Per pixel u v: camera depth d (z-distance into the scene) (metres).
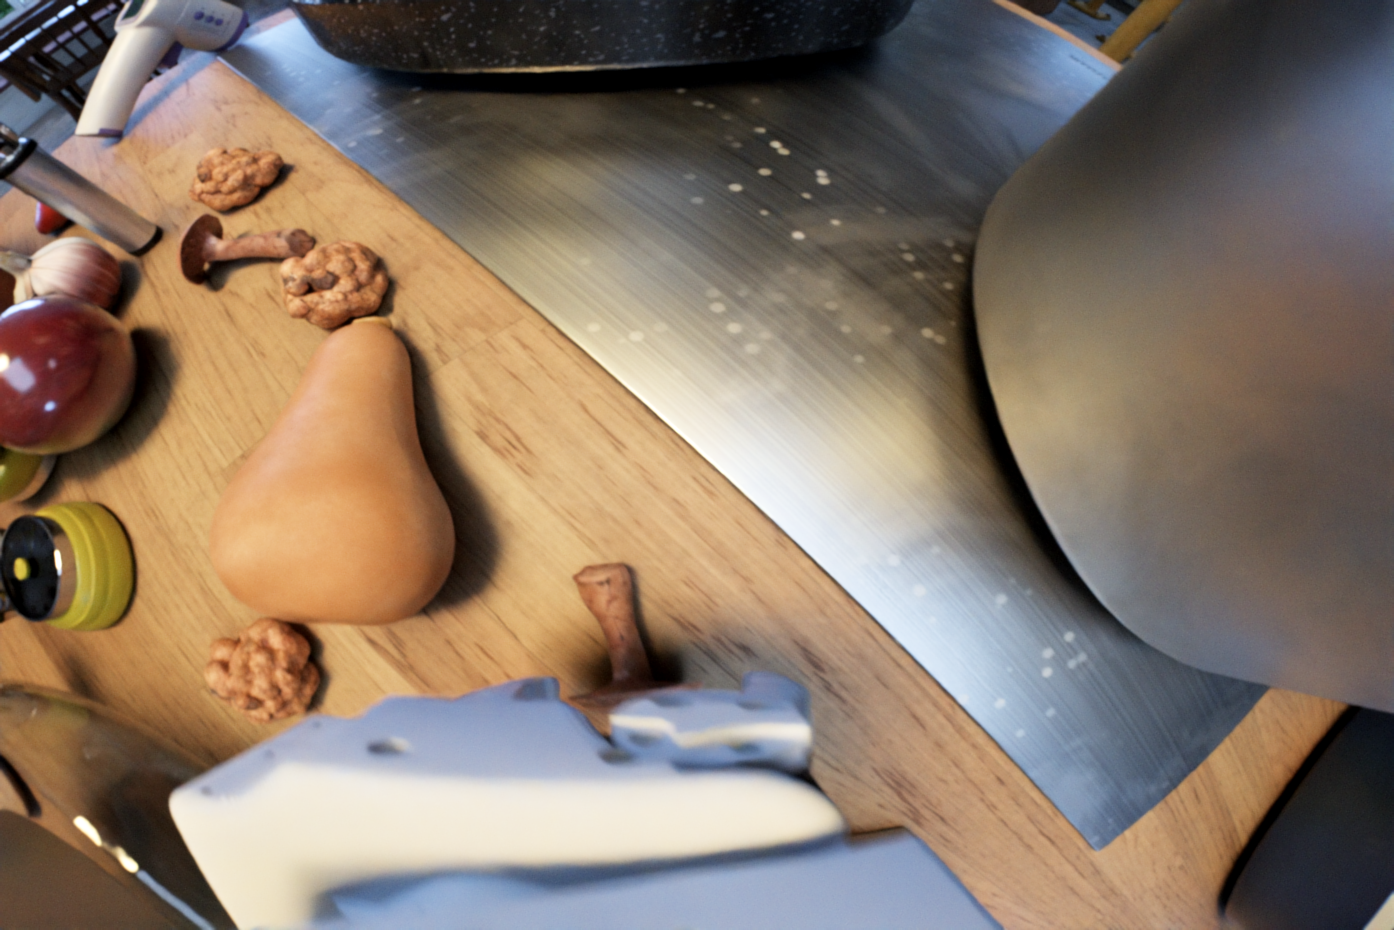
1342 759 0.152
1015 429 0.150
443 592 0.174
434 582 0.137
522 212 0.178
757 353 0.178
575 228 0.179
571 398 0.179
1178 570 0.109
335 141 0.179
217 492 0.173
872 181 0.184
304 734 0.060
